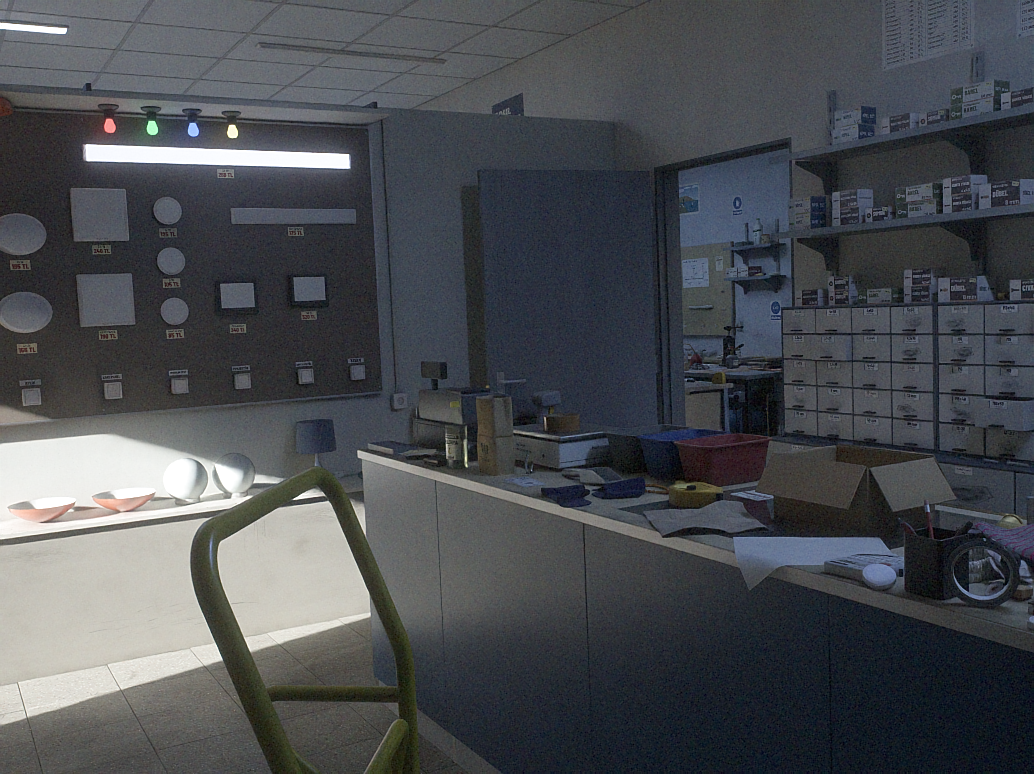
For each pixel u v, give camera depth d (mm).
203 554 973
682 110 5230
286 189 4779
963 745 1544
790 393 4428
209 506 4396
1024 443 3499
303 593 4636
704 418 5851
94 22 5345
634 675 2273
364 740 3371
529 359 5223
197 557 972
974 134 3784
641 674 2250
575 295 5298
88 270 4369
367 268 4998
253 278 4722
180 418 4636
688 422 5794
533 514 2603
